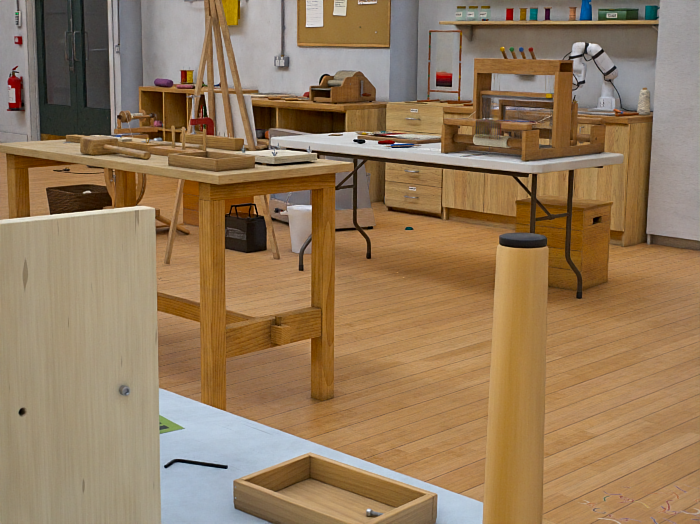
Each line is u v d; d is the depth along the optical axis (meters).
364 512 1.347
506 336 0.561
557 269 6.186
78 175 10.941
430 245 7.434
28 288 0.904
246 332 3.910
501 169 5.380
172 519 1.333
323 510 1.275
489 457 0.577
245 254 7.048
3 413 0.905
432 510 1.324
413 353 4.865
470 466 3.582
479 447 3.750
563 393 4.337
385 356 4.814
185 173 3.755
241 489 1.352
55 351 0.928
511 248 0.554
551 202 6.225
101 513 0.979
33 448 0.927
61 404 0.938
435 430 3.908
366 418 4.023
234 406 4.138
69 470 0.952
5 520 0.919
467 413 4.091
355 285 6.197
